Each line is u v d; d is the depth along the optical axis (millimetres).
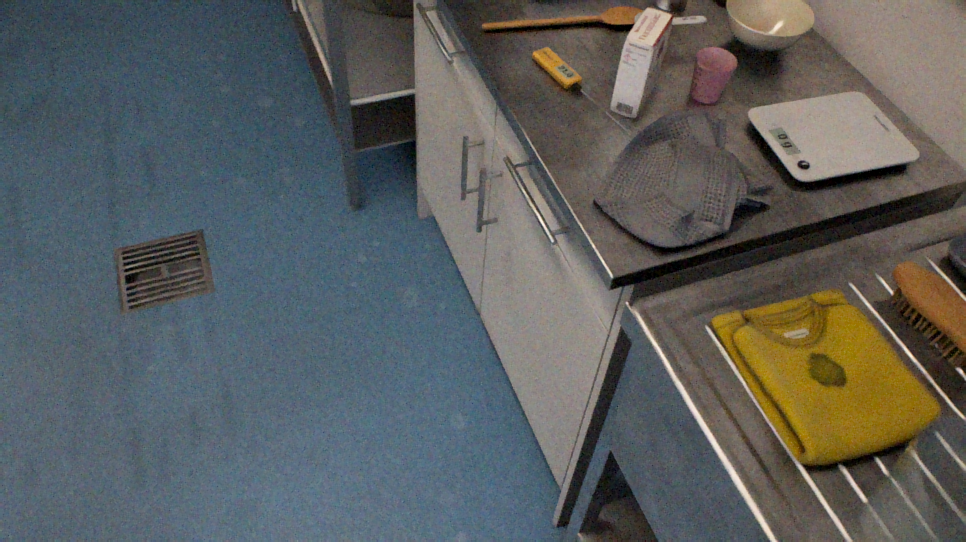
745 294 1036
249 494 1760
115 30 2814
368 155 2474
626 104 1231
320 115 2582
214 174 2386
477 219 1564
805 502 861
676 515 1047
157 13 2893
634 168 1168
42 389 1898
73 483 1755
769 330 991
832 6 1384
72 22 2831
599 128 1228
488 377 1984
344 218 2300
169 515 1721
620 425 1153
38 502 1724
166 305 2072
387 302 2116
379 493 1777
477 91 1504
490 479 1812
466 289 2158
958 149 1216
